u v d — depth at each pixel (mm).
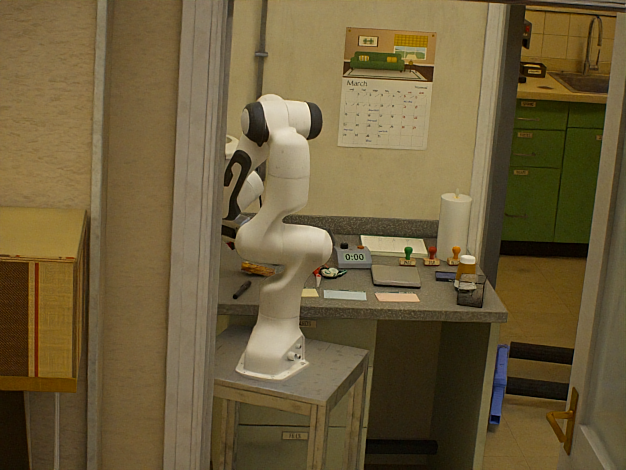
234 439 4151
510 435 5314
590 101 7154
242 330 4038
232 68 4552
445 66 4615
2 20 1510
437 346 4915
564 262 7413
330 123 4638
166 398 1881
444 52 4600
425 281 4334
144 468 1925
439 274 4377
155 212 1816
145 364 1878
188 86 1756
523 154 7194
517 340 6279
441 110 4659
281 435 4218
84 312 1590
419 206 4753
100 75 1526
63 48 1525
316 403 3618
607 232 2877
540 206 7334
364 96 4618
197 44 1745
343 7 4525
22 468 1595
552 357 5865
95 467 1669
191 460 1913
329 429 4226
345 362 3862
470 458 4347
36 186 1569
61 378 1427
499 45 4599
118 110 1771
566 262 7415
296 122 3689
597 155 7278
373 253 4543
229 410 4125
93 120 1542
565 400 5505
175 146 1779
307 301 4094
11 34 1515
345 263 4387
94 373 1631
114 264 1832
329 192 4709
